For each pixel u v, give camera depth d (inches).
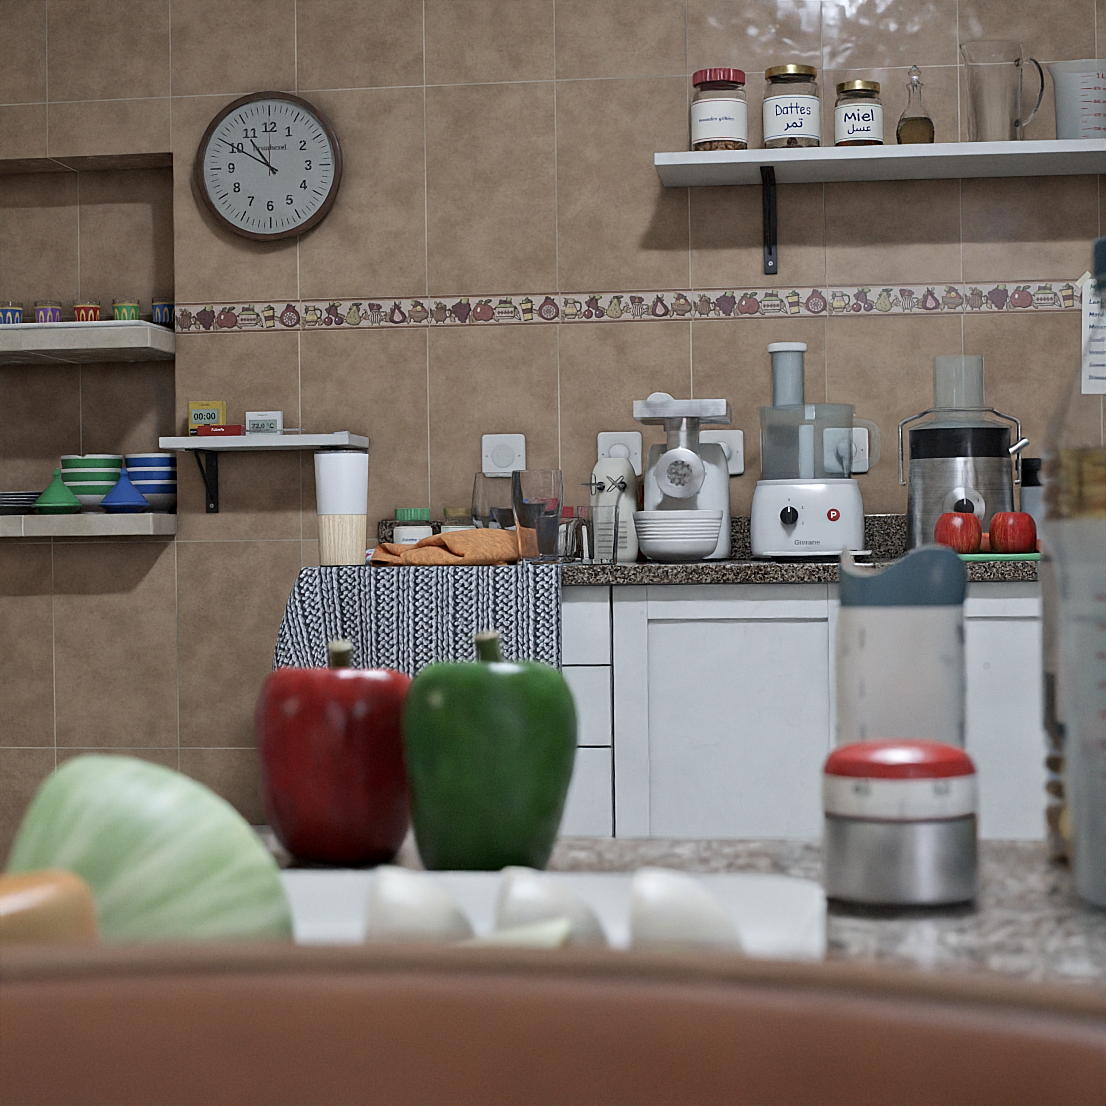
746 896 29.92
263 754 37.37
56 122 161.21
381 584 133.00
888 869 32.06
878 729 35.91
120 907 25.62
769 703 131.69
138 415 167.52
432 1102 13.24
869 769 32.21
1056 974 27.24
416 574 132.78
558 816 34.65
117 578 160.94
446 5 157.17
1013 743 129.76
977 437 137.86
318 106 158.52
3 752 162.28
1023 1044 12.24
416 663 132.37
